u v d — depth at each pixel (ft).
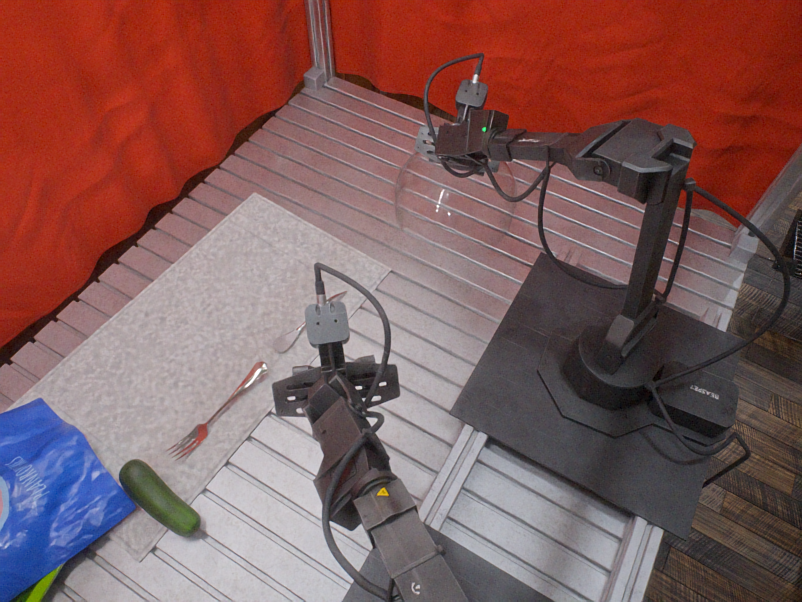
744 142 3.611
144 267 3.738
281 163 4.284
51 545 2.662
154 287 3.638
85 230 3.584
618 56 3.596
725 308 3.645
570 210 4.078
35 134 3.025
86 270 3.647
